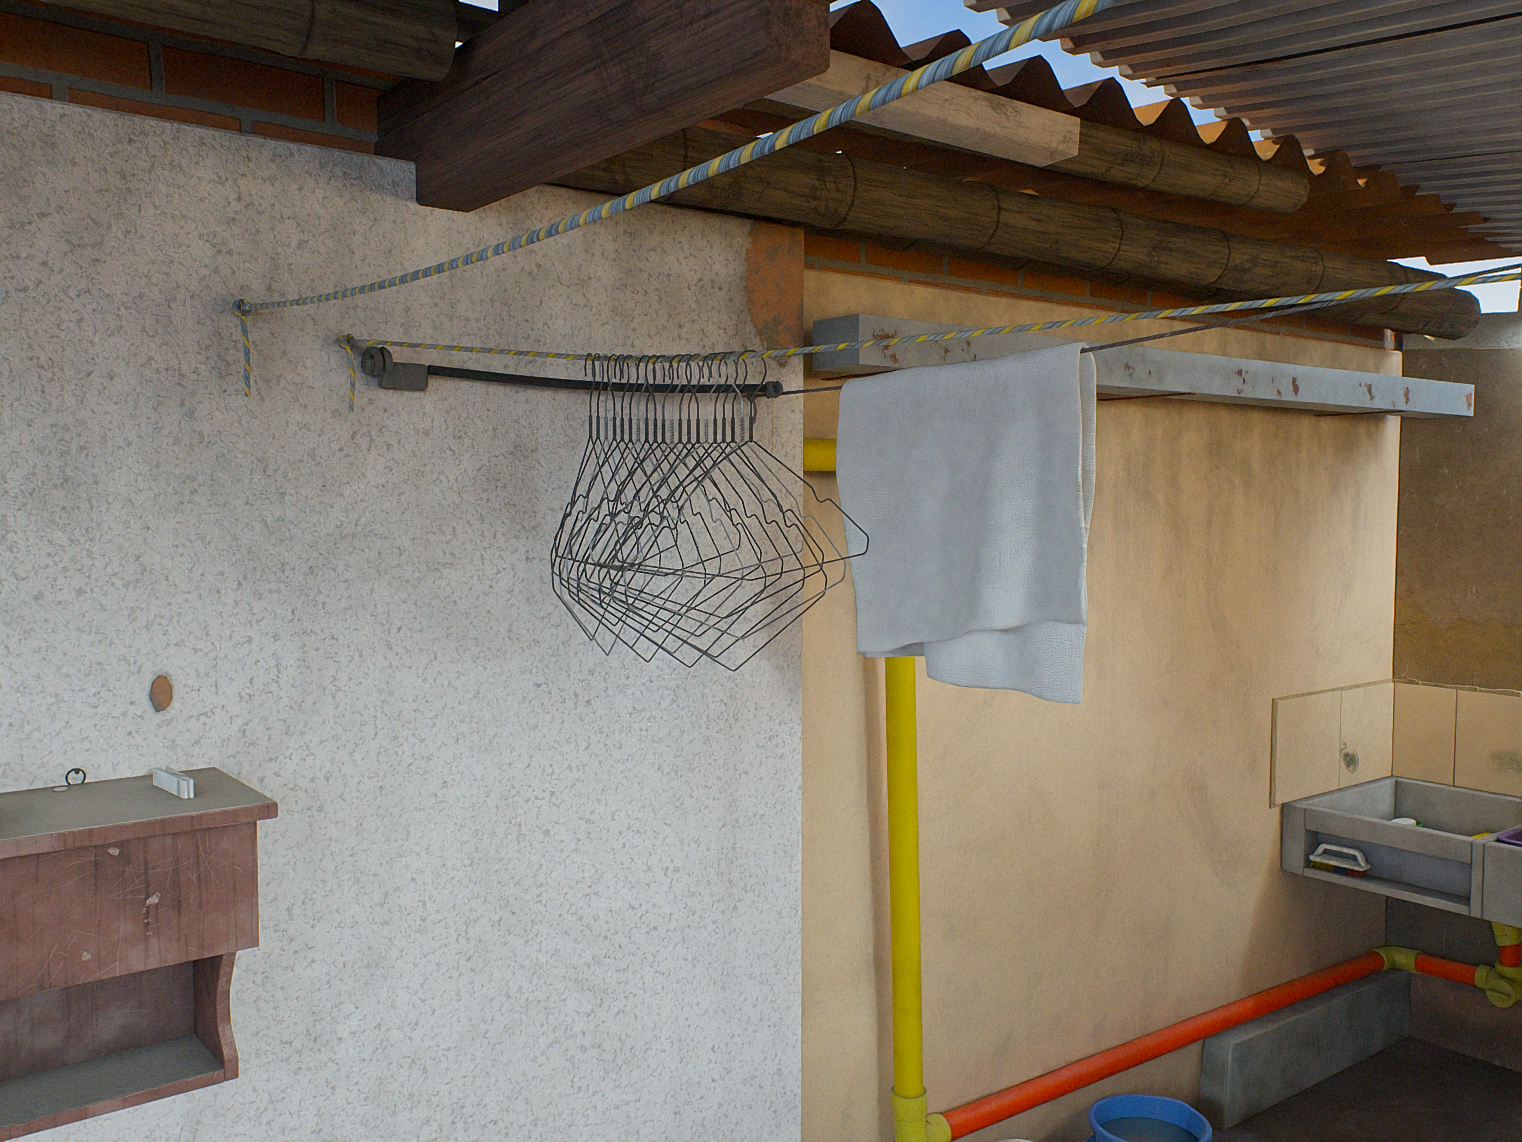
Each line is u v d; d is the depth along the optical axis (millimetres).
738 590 2373
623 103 1501
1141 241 2594
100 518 1721
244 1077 1871
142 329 1741
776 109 2059
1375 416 4047
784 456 2424
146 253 1740
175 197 1758
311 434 1884
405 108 1997
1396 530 4163
